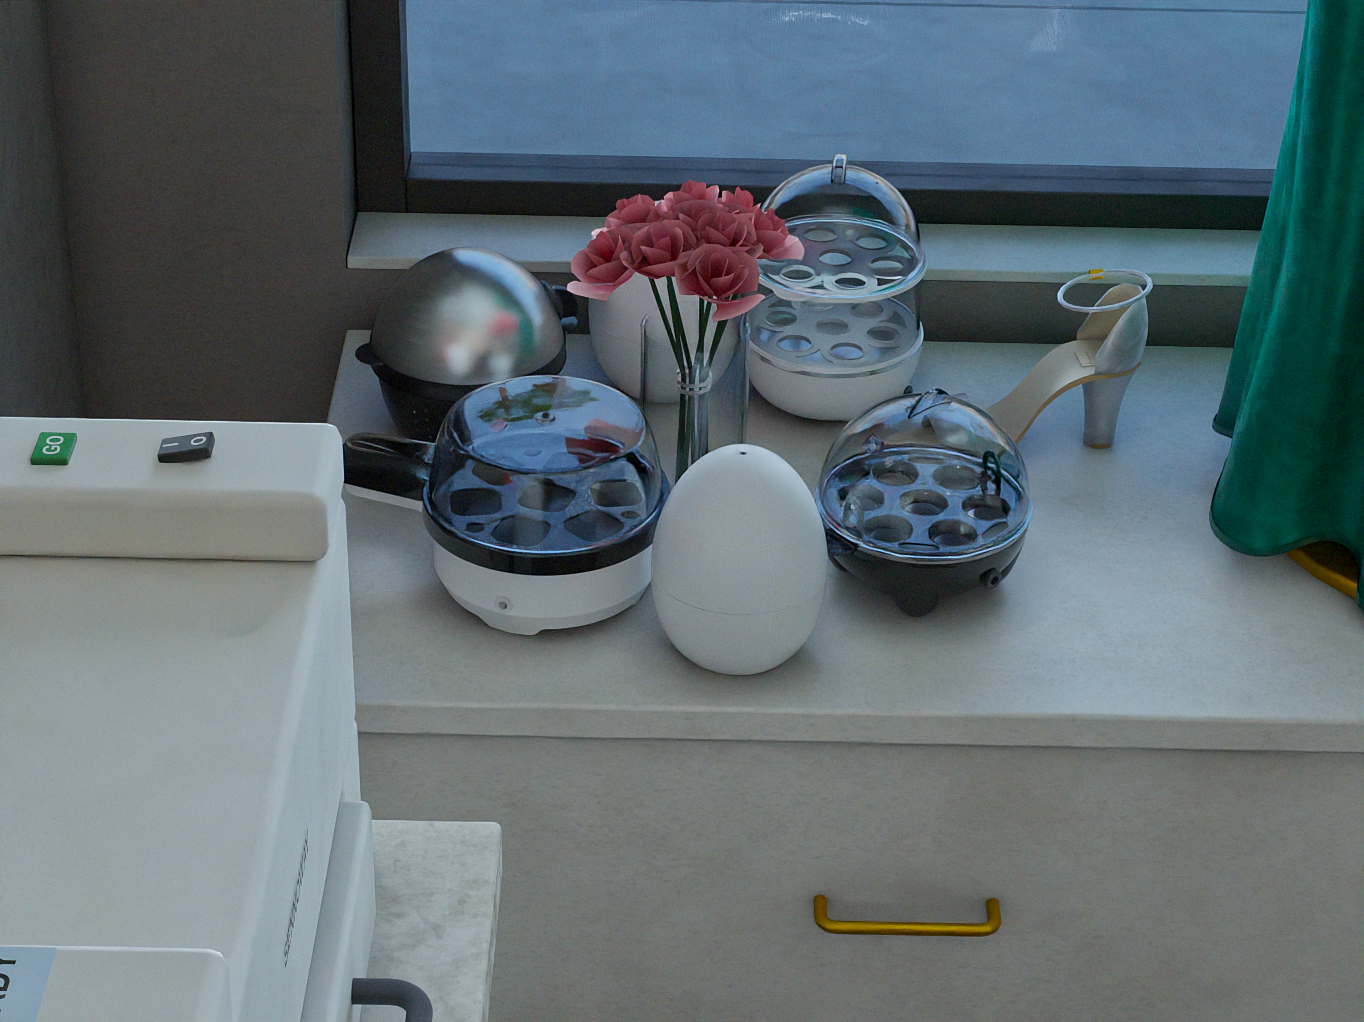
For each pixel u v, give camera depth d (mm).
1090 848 2207
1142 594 2263
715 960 2266
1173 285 2595
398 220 2648
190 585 1090
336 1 2483
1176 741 2137
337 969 1080
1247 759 2163
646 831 2202
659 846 2209
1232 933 2248
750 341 2455
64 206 2558
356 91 2602
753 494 2087
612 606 2191
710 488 2093
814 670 2168
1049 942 2254
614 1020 2298
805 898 2234
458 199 2656
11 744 1004
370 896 1170
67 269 2576
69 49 2486
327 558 1111
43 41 2462
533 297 2385
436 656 2174
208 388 2656
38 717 1018
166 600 1081
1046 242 2635
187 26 2475
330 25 2473
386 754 2166
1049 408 2506
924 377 2548
